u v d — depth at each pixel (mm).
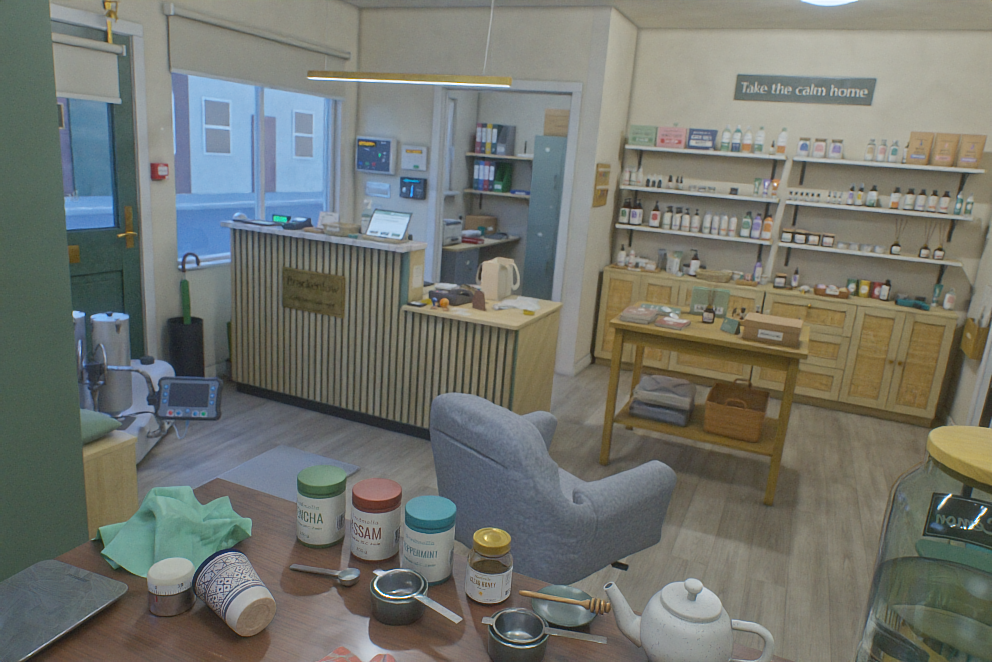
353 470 3493
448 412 1916
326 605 1037
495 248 7809
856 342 4863
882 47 4784
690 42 5260
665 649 908
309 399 4231
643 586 2743
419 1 5039
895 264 5006
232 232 4194
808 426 4670
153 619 978
